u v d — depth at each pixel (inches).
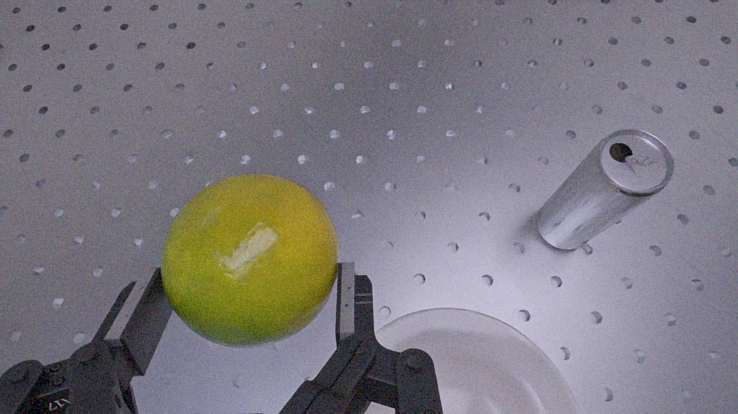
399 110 21.18
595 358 16.47
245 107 21.71
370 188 19.66
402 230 18.82
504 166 19.74
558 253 18.08
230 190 6.22
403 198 19.39
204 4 24.58
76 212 19.95
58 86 22.84
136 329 6.00
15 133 21.83
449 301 17.56
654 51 21.76
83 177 20.64
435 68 22.04
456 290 17.71
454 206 19.12
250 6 24.65
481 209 19.00
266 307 5.87
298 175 20.10
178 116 21.71
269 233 5.88
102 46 23.75
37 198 20.34
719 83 20.85
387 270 18.18
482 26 22.93
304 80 22.17
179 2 24.73
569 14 22.95
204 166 20.54
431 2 23.76
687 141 19.75
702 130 19.93
